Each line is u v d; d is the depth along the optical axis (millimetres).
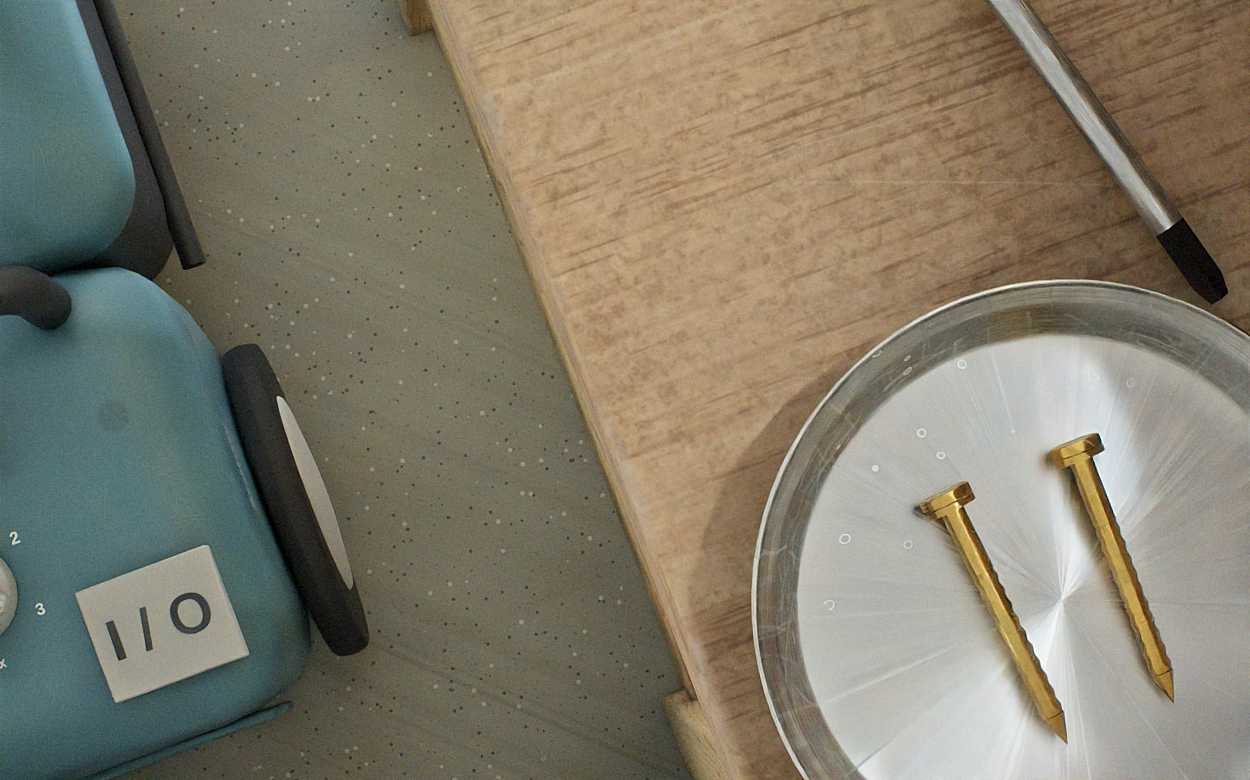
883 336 477
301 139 1383
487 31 479
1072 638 462
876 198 479
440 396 1375
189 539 1132
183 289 1375
